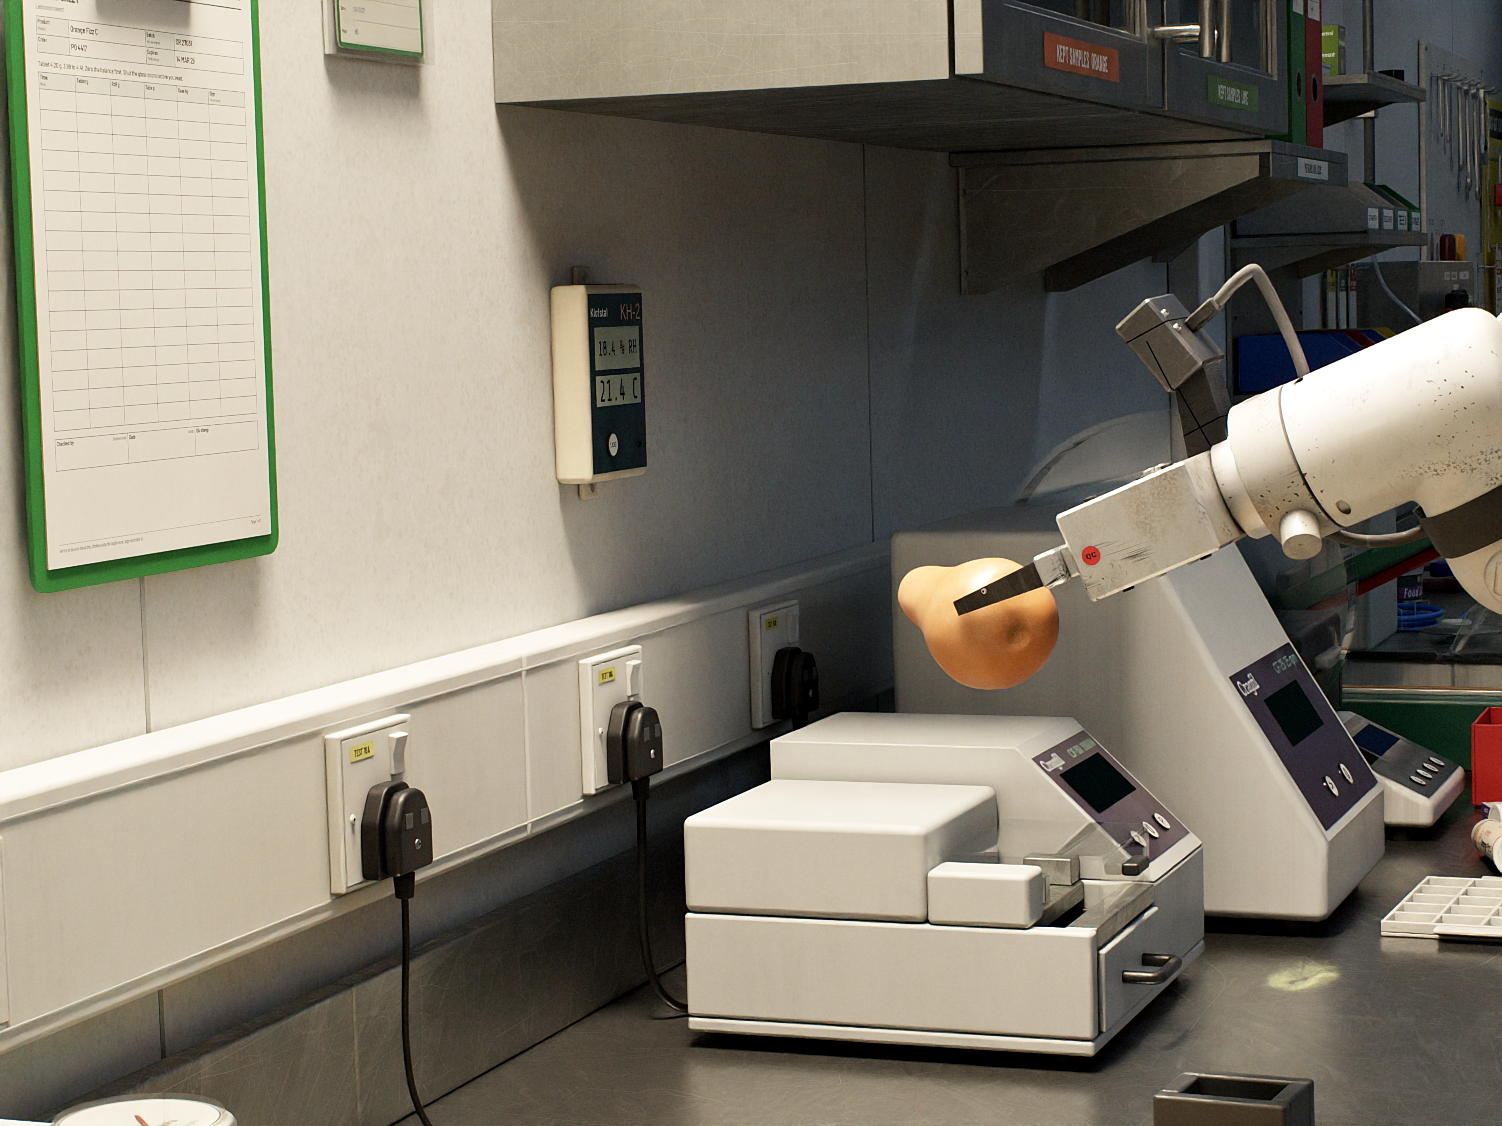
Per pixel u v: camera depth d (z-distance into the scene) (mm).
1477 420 1413
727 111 2089
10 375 1451
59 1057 1491
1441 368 1416
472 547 1911
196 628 1607
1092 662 2212
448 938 1826
